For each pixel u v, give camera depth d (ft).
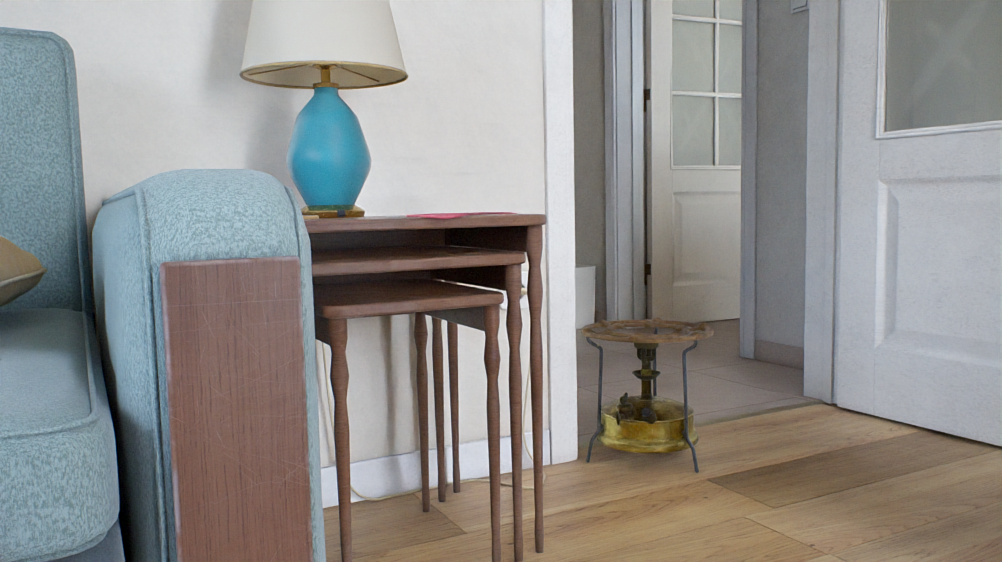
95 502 1.864
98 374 2.505
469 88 5.537
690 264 12.646
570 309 5.998
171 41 4.655
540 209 5.865
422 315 5.010
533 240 4.310
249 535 2.025
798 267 9.173
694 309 12.739
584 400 7.963
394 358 5.430
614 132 12.046
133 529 2.157
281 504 2.057
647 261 12.427
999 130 6.003
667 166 12.309
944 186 6.430
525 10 5.690
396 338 5.426
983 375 6.223
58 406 1.911
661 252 12.383
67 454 1.810
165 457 1.989
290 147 4.349
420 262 3.937
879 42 6.813
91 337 3.234
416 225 3.959
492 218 4.148
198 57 4.728
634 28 11.995
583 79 12.733
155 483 2.011
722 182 12.788
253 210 2.021
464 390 5.690
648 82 12.135
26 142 3.884
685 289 12.633
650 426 5.754
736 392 8.159
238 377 1.984
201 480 1.962
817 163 7.645
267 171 4.957
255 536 2.032
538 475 4.449
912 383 6.750
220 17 4.767
